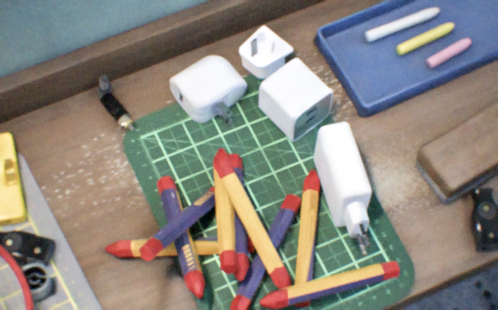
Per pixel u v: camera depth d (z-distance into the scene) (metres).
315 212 1.000
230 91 1.033
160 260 0.994
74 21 0.989
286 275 0.967
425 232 1.013
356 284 0.969
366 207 0.982
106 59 1.033
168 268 0.991
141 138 1.040
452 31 1.102
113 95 1.054
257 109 1.057
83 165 1.031
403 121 1.061
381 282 0.988
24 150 1.035
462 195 1.030
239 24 1.082
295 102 1.010
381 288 0.985
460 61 1.087
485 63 1.084
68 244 0.997
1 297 0.970
